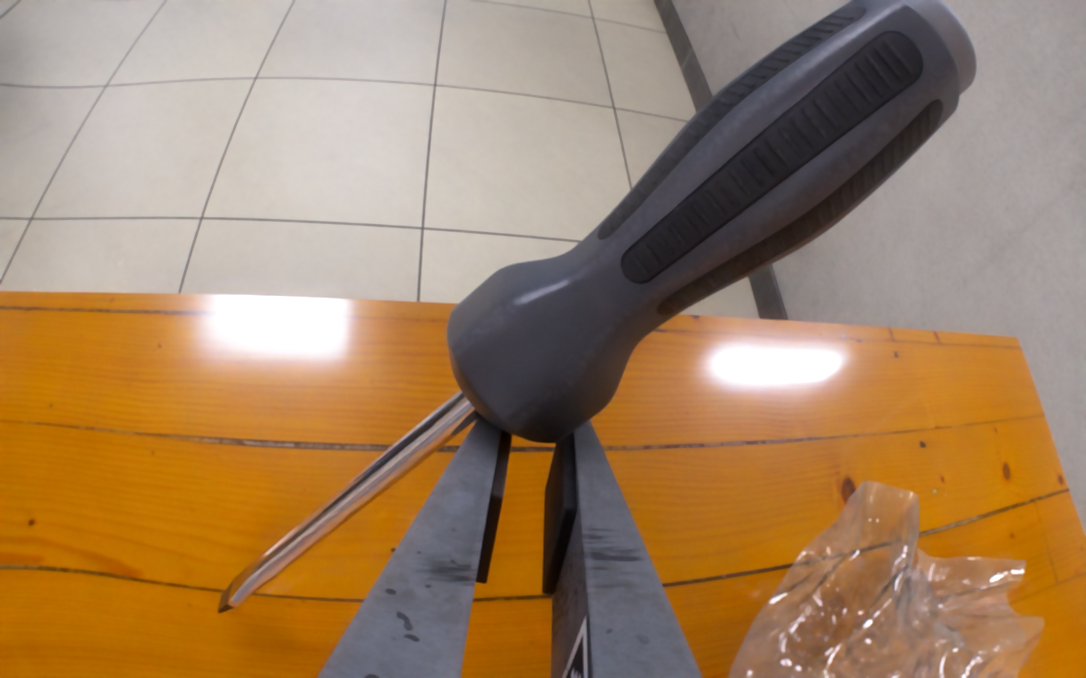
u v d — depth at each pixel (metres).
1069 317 0.529
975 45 0.641
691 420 0.208
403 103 1.305
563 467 0.099
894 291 0.857
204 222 1.031
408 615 0.057
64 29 1.207
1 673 0.113
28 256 0.886
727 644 0.171
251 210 1.070
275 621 0.144
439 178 1.216
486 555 0.090
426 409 0.187
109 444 0.152
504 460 0.097
